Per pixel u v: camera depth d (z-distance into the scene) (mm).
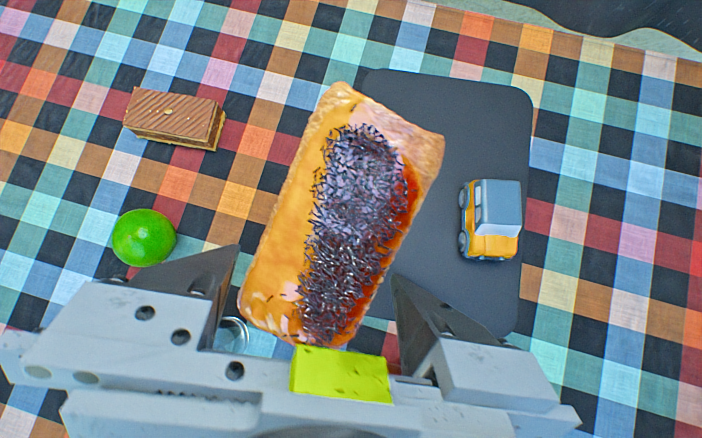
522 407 127
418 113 419
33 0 472
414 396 123
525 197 395
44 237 408
